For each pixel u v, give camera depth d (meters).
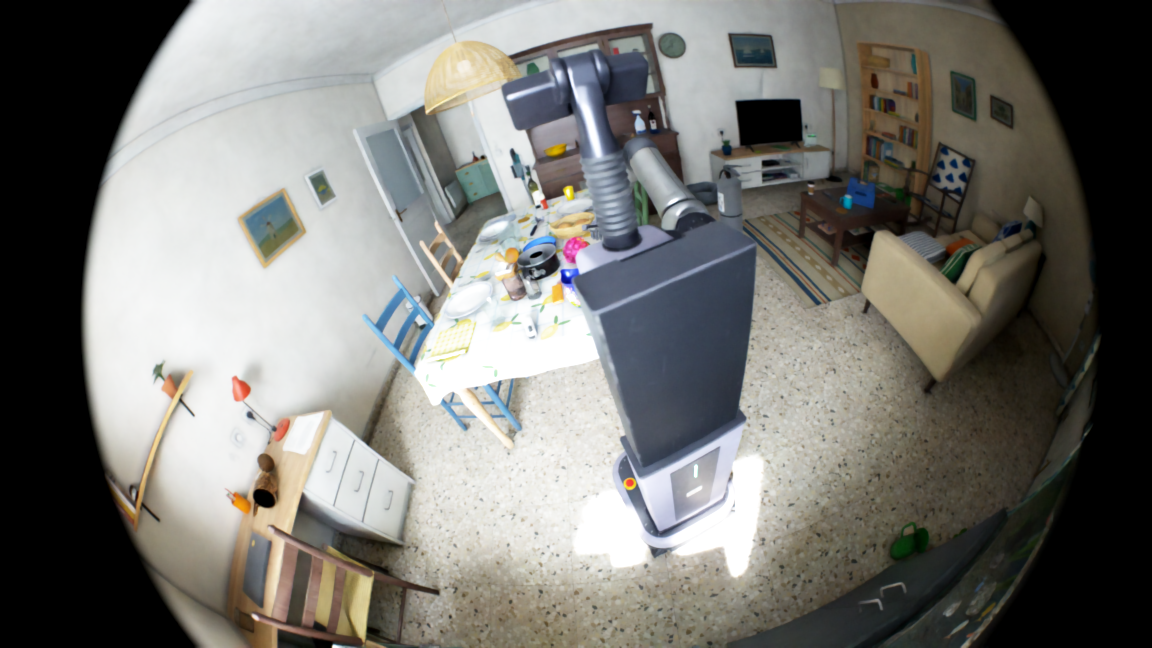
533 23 2.299
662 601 0.904
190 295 0.649
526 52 2.270
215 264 0.835
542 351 1.102
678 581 0.954
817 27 2.102
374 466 1.306
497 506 1.392
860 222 1.796
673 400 0.480
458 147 5.656
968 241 1.030
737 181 2.140
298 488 0.787
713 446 0.620
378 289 2.442
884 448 1.009
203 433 0.608
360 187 2.289
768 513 1.049
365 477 1.214
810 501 1.011
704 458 0.636
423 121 4.651
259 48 0.523
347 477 1.099
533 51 2.278
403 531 1.328
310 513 1.092
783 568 0.847
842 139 3.107
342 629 0.541
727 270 0.366
